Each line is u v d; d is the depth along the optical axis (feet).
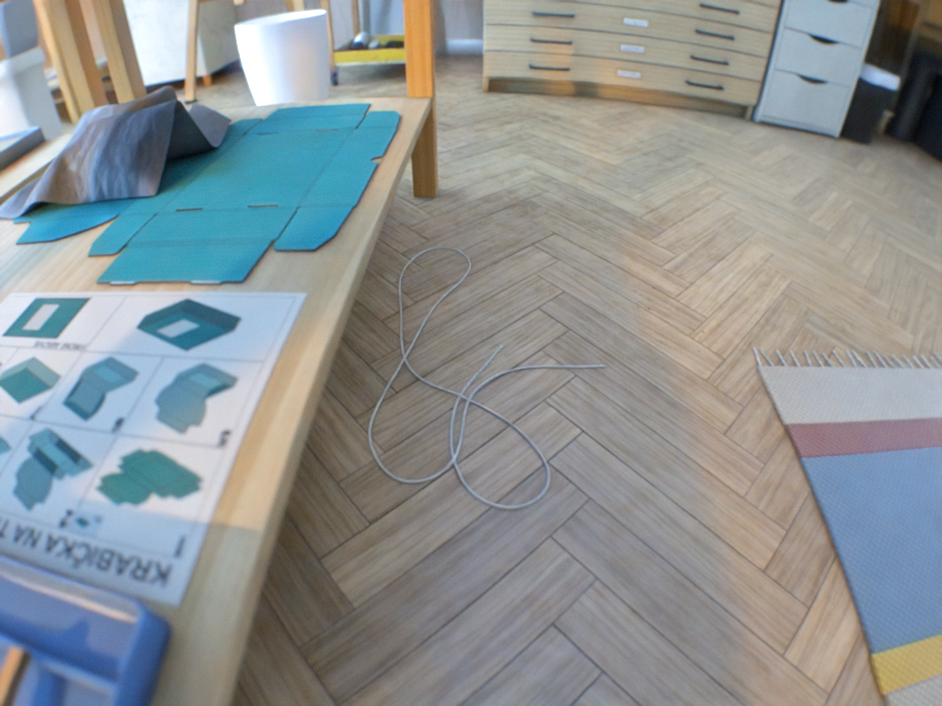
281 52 3.582
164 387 1.025
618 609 1.283
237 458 0.896
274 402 0.998
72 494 0.813
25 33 3.707
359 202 1.636
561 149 3.724
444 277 2.435
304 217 1.551
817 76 4.236
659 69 4.529
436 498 1.567
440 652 1.213
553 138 3.911
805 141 4.450
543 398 1.868
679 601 1.285
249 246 1.432
